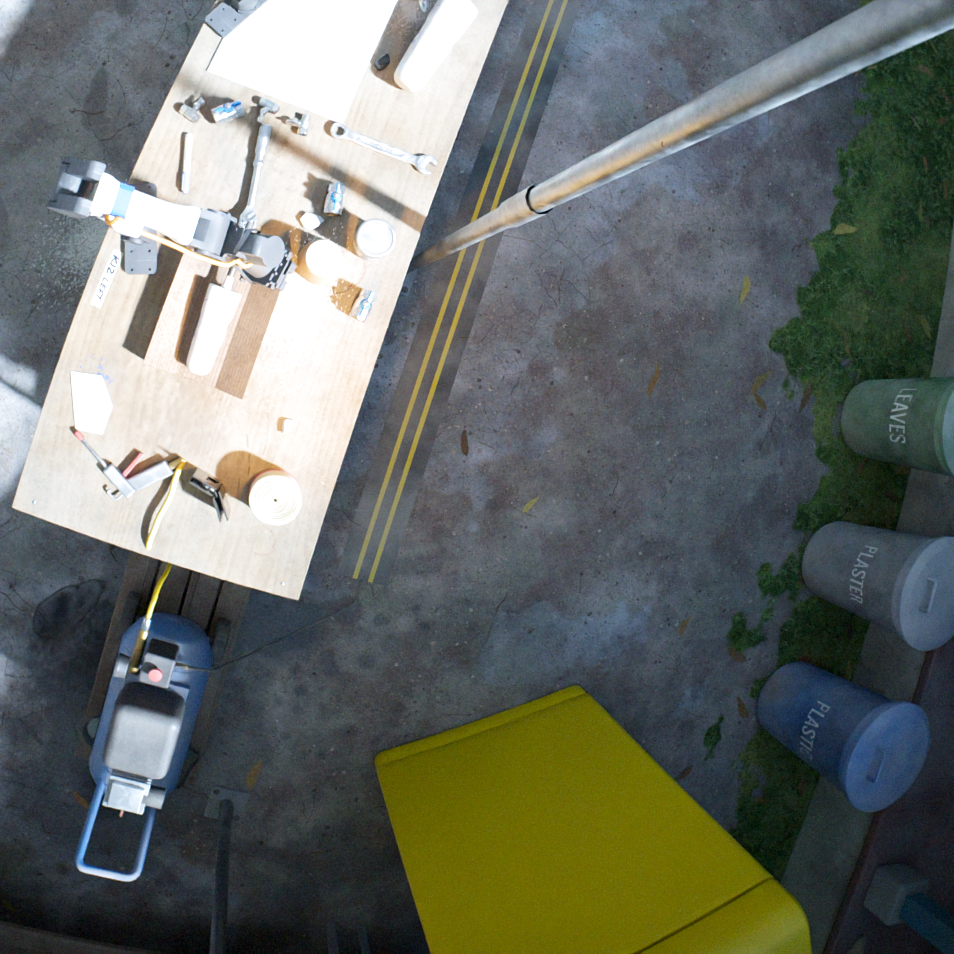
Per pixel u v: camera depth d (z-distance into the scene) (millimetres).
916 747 2128
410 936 2040
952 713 2500
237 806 1939
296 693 2083
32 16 2082
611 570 2516
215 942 1319
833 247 3050
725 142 2931
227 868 1610
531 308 2550
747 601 2692
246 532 1412
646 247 2736
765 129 3017
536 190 1095
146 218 1075
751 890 1285
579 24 2773
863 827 2379
